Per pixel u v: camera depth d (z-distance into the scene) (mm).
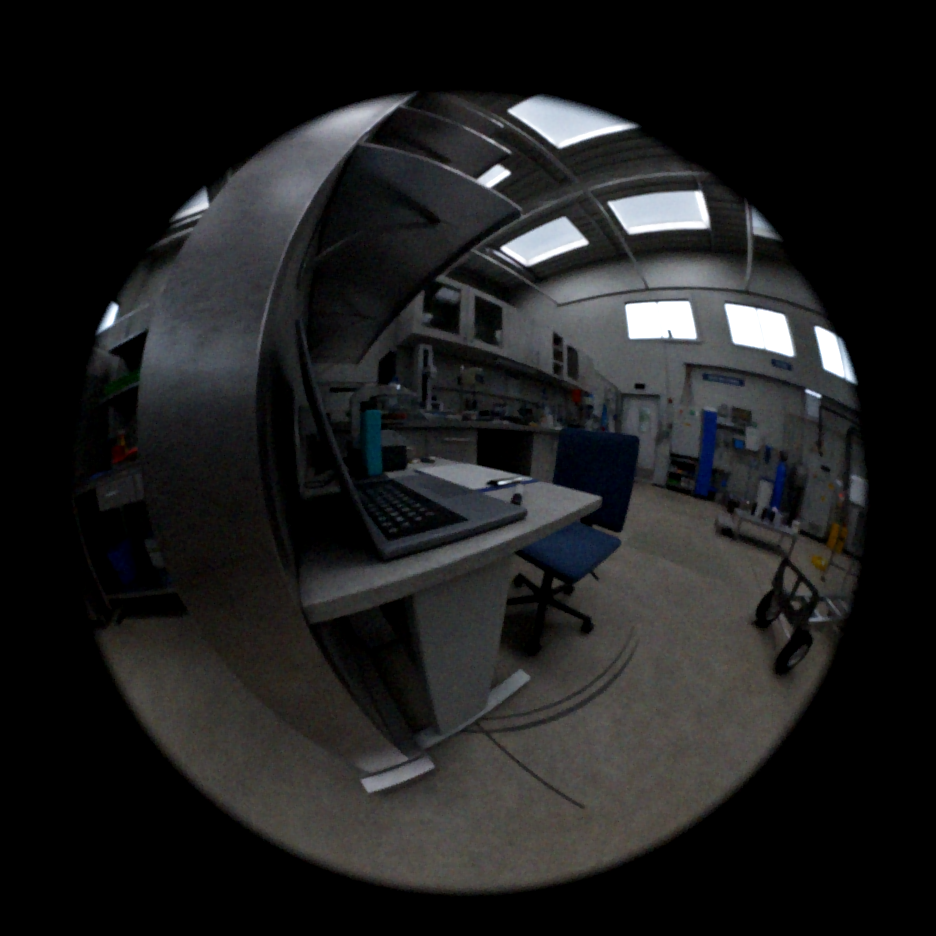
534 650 772
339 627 521
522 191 1780
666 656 603
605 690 553
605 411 4229
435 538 248
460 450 1435
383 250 274
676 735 240
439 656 317
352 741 182
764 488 1828
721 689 289
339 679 165
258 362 86
